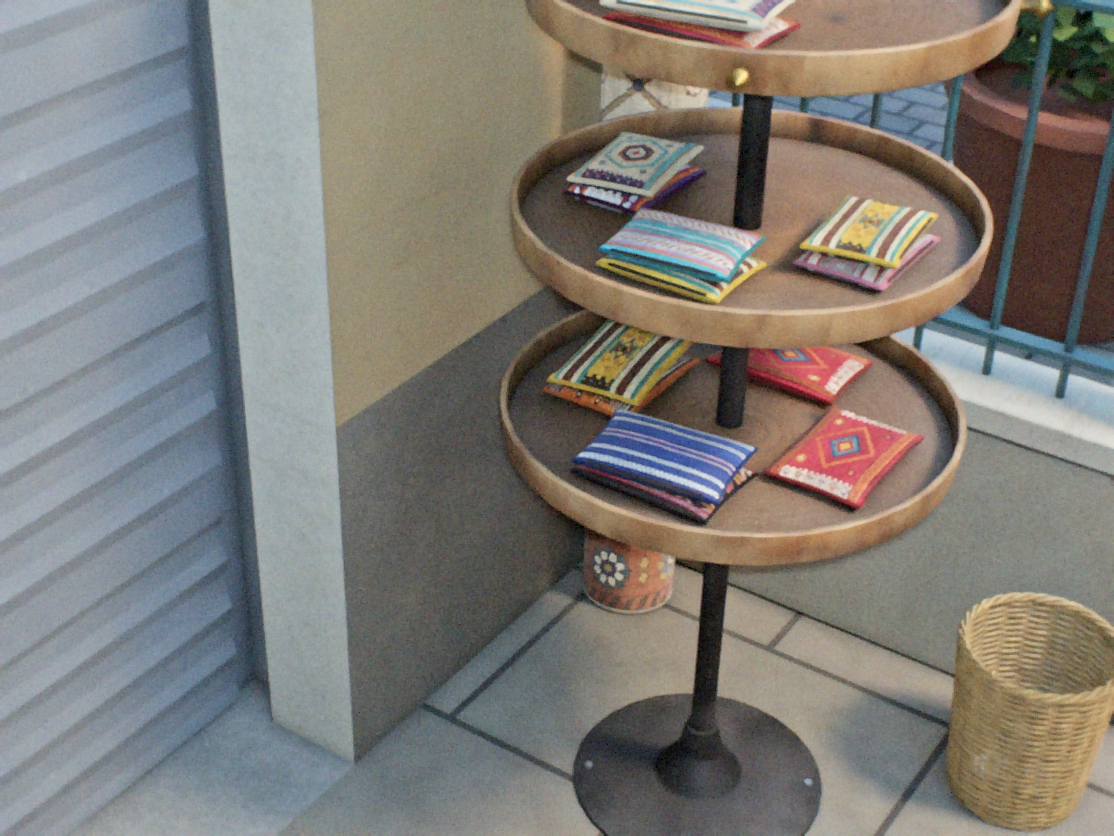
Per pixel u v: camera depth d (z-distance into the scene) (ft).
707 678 7.357
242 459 7.534
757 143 6.044
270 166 6.352
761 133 6.026
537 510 8.480
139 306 6.626
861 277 5.831
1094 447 7.363
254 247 6.601
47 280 6.182
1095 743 7.308
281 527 7.291
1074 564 7.687
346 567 7.188
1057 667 7.710
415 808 7.544
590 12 5.629
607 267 5.881
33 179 5.954
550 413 6.744
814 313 5.494
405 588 7.649
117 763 7.511
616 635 8.576
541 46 7.175
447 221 7.000
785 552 5.968
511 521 8.288
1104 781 7.780
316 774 7.707
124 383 6.732
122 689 7.350
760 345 5.560
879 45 5.427
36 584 6.656
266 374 6.898
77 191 6.167
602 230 6.196
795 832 7.443
